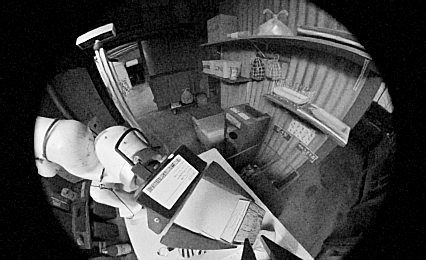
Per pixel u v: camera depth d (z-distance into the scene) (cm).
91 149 11.3
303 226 76.5
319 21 17.2
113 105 194.0
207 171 17.5
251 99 100.7
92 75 119.4
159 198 6.6
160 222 10.2
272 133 96.7
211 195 46.9
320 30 15.4
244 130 81.7
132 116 26.3
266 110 91.3
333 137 31.0
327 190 101.1
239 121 82.5
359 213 57.4
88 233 33.6
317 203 92.2
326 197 94.4
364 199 58.2
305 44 27.9
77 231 29.0
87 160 10.7
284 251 6.8
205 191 48.4
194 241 10.4
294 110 44.5
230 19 51.0
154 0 67.6
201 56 219.7
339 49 15.0
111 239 60.9
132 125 27.9
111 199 22.5
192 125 212.6
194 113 138.1
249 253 7.9
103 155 10.2
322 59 31.4
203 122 121.9
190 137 187.6
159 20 101.0
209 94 292.6
